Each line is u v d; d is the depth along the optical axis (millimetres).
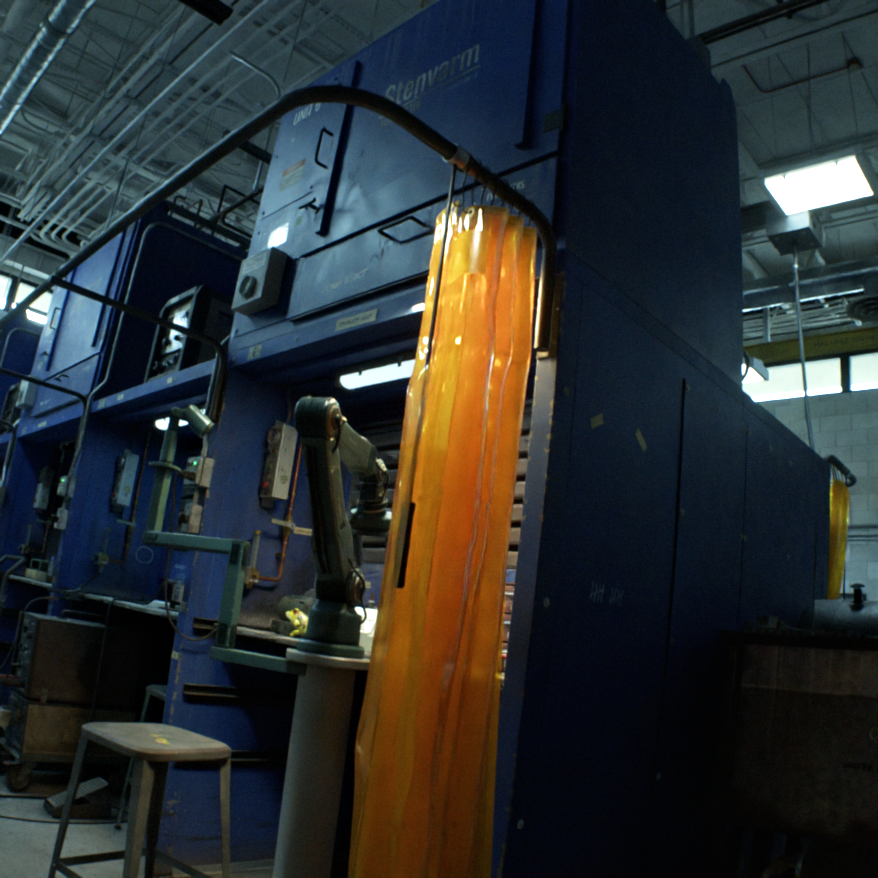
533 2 1969
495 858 1426
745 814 1778
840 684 1708
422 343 2267
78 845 2451
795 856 1659
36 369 4793
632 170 1992
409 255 2092
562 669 1586
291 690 2801
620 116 1977
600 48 1940
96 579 3694
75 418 3926
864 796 1589
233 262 4418
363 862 2874
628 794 1758
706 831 2062
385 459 2859
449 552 2513
